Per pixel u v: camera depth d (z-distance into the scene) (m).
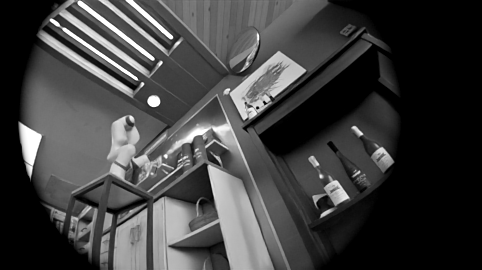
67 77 2.053
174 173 1.744
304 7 1.957
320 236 0.795
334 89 1.062
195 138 1.439
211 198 1.495
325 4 1.722
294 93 0.997
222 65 2.298
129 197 1.072
